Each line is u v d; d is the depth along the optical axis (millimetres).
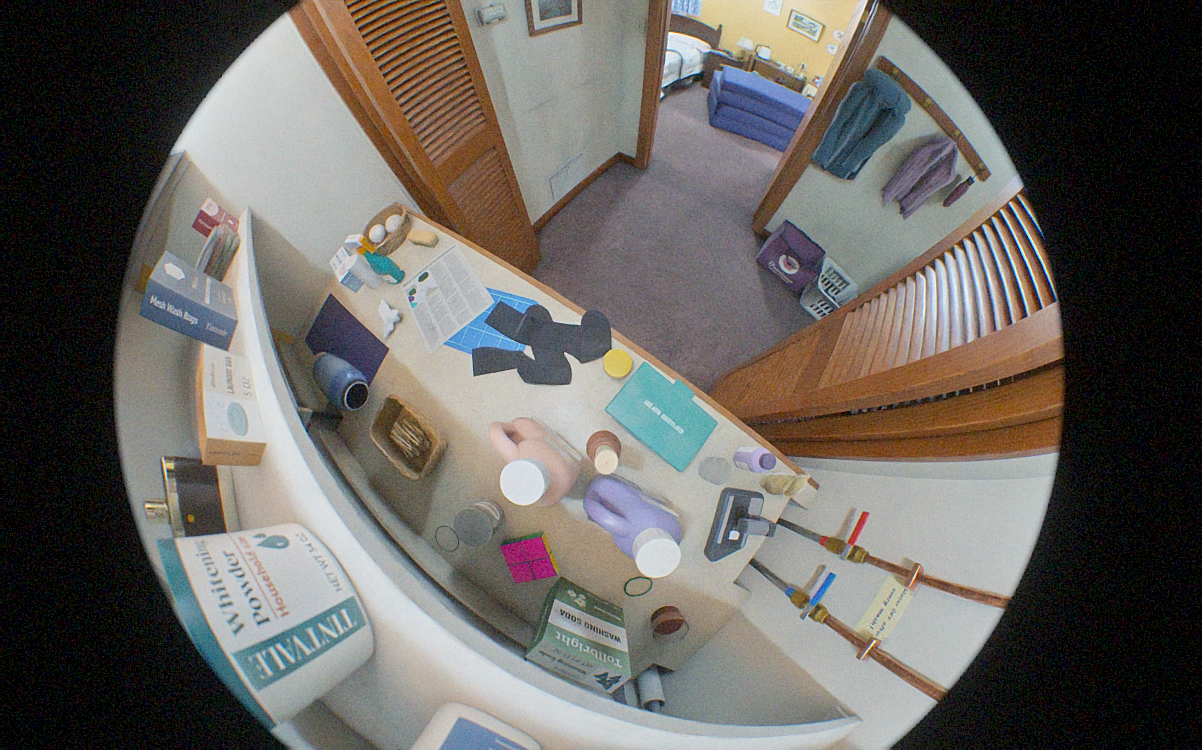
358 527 124
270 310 533
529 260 1549
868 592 219
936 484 202
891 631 118
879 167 612
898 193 599
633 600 513
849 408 359
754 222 1664
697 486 560
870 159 623
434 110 490
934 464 201
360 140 481
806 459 593
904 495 269
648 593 515
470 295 665
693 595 507
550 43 642
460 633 107
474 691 91
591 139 1447
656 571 292
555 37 622
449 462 591
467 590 494
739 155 1885
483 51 512
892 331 306
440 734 52
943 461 178
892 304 338
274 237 421
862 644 140
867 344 383
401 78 325
